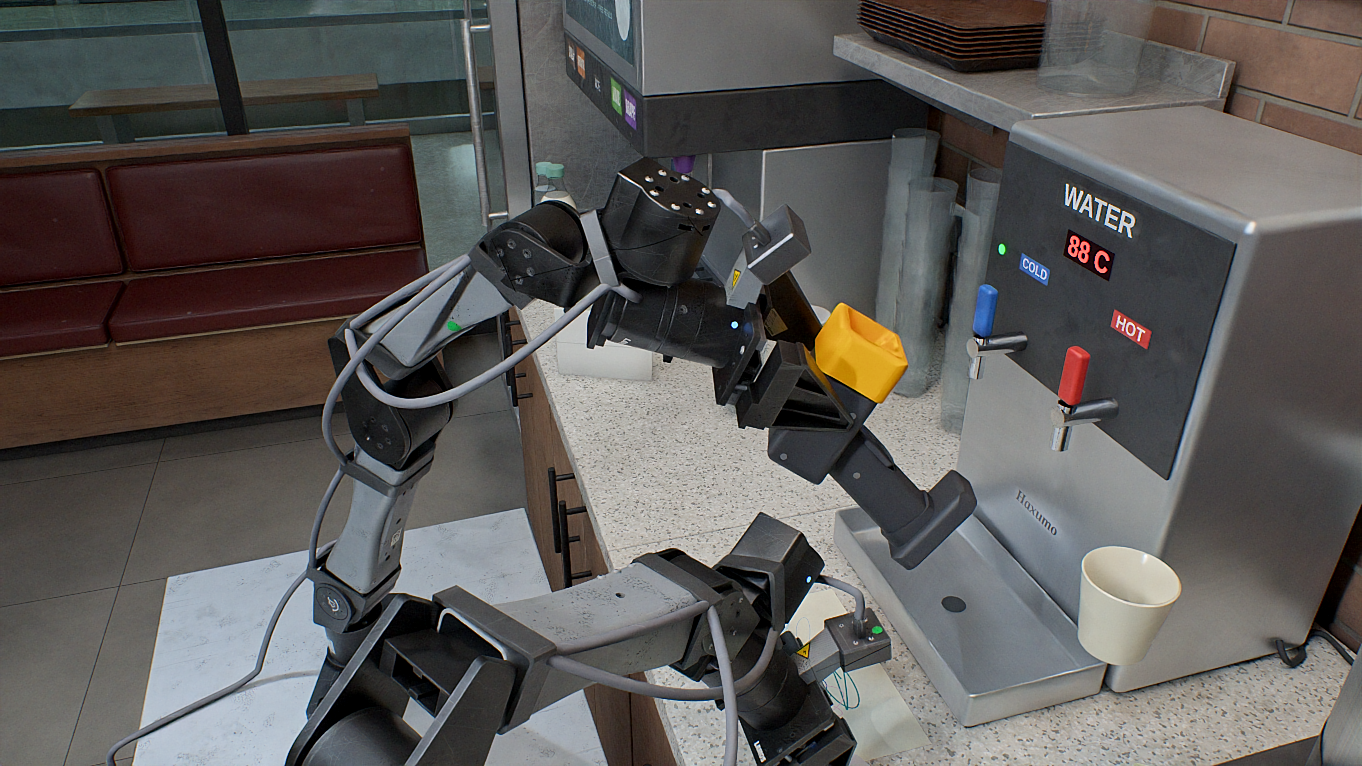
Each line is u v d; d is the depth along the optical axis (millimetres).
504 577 1235
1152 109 1076
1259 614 1011
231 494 2871
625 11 1512
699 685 1030
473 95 2143
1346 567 1087
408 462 957
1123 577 843
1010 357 1092
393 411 849
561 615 589
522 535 1309
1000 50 1230
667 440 1450
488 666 496
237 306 2965
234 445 3104
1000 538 1173
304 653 1121
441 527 1325
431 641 541
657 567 671
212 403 3105
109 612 2433
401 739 510
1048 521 1073
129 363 2972
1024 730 976
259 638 1142
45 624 2397
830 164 1632
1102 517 984
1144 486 919
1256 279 785
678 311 706
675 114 1515
